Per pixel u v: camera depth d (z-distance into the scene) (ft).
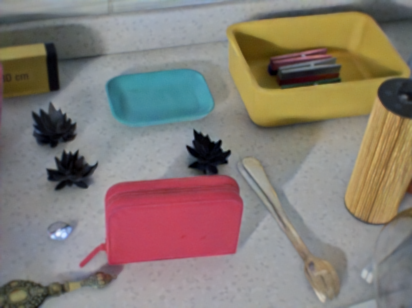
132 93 2.542
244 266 2.047
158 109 2.490
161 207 1.878
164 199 1.876
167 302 1.942
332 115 2.503
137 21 2.638
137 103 2.505
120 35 2.659
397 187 2.084
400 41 2.916
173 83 2.596
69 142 2.355
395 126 1.925
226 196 1.902
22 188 2.196
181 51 2.757
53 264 2.003
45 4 2.523
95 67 2.647
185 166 2.316
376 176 2.061
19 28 2.514
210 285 1.992
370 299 1.998
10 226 2.088
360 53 2.763
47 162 2.283
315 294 1.996
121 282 1.977
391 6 2.958
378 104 1.951
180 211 1.899
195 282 1.995
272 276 2.029
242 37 2.632
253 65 2.708
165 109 2.493
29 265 1.995
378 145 1.995
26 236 2.066
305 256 2.058
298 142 2.437
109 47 2.682
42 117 2.313
